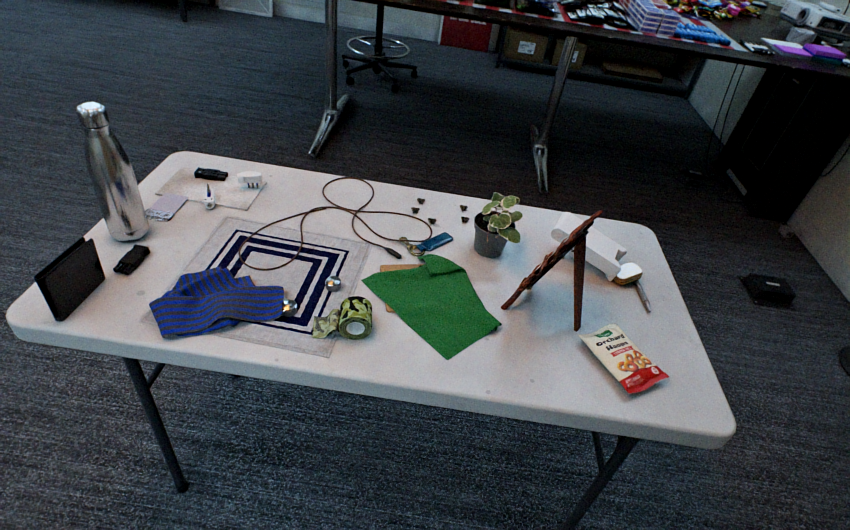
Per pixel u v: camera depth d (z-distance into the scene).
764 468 1.631
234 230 1.039
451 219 1.172
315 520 1.336
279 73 3.639
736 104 3.613
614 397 0.834
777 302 2.308
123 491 1.331
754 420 1.776
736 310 2.233
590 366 0.879
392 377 0.808
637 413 0.815
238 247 1.001
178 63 3.544
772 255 2.615
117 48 3.610
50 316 0.815
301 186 1.198
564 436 1.629
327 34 2.722
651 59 4.628
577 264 0.864
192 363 0.815
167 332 0.803
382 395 0.820
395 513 1.376
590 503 1.108
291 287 0.934
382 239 1.081
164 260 0.947
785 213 2.863
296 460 1.455
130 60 3.478
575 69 4.296
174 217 1.049
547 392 0.825
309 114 3.191
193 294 0.868
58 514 1.270
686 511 1.486
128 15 4.172
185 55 3.672
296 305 0.880
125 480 1.353
